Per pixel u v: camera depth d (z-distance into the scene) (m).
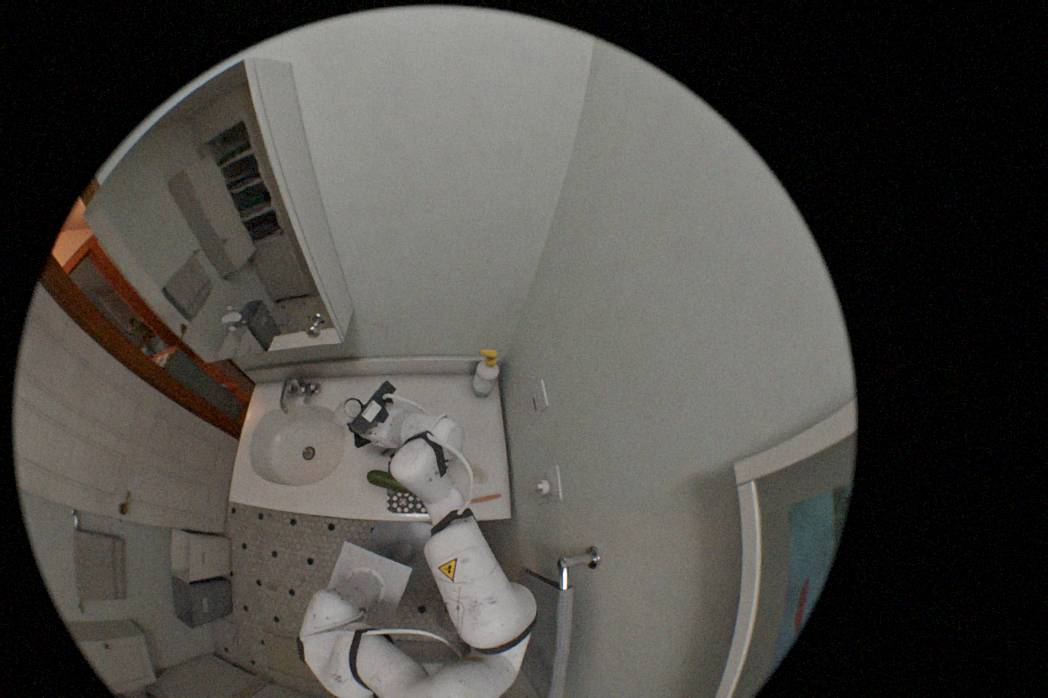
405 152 0.249
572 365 0.390
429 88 0.131
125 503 0.552
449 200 0.345
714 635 0.061
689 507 0.145
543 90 0.107
